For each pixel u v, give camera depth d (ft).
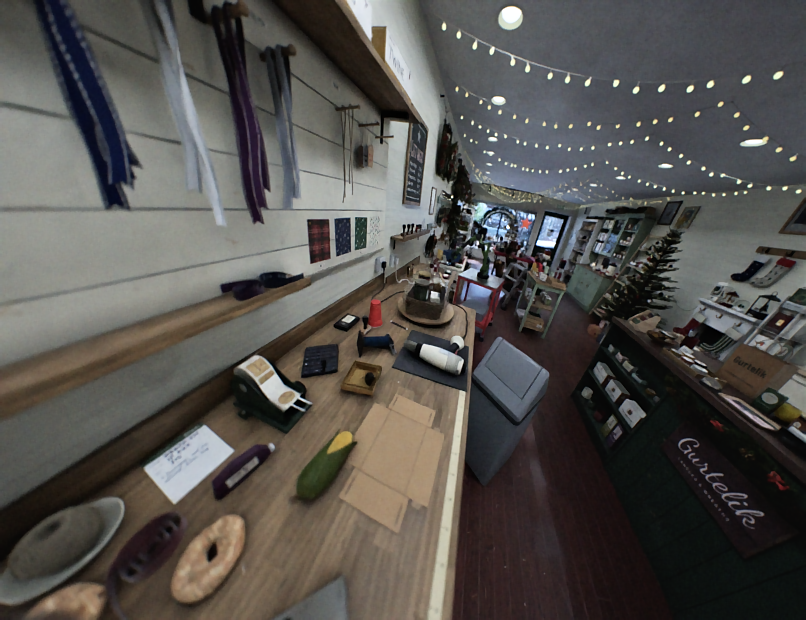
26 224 0.740
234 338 1.760
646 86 4.121
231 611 0.856
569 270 20.229
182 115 1.020
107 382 1.075
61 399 0.932
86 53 0.678
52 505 0.919
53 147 0.761
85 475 1.013
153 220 1.095
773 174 5.986
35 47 0.678
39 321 0.810
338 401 1.936
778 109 3.706
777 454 2.213
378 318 3.128
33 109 0.703
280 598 0.918
